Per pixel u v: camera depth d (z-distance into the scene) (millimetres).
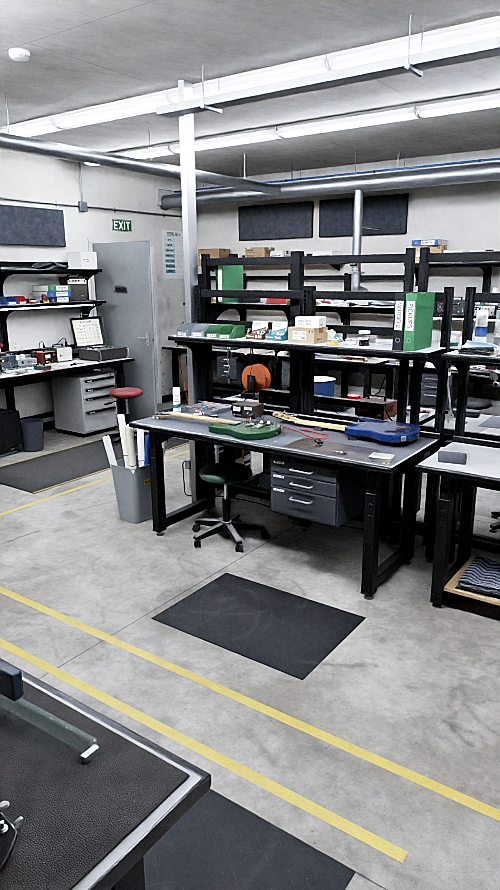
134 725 2493
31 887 857
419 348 3417
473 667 2845
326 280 7825
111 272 7241
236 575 3727
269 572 3762
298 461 3680
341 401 4110
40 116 5008
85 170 7145
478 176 5935
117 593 3525
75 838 931
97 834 937
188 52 3584
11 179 6431
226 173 7906
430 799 2134
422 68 3210
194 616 3276
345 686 2720
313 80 3451
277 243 8106
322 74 3415
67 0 2895
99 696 2665
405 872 1874
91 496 5071
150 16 3080
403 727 2472
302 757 2322
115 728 1165
